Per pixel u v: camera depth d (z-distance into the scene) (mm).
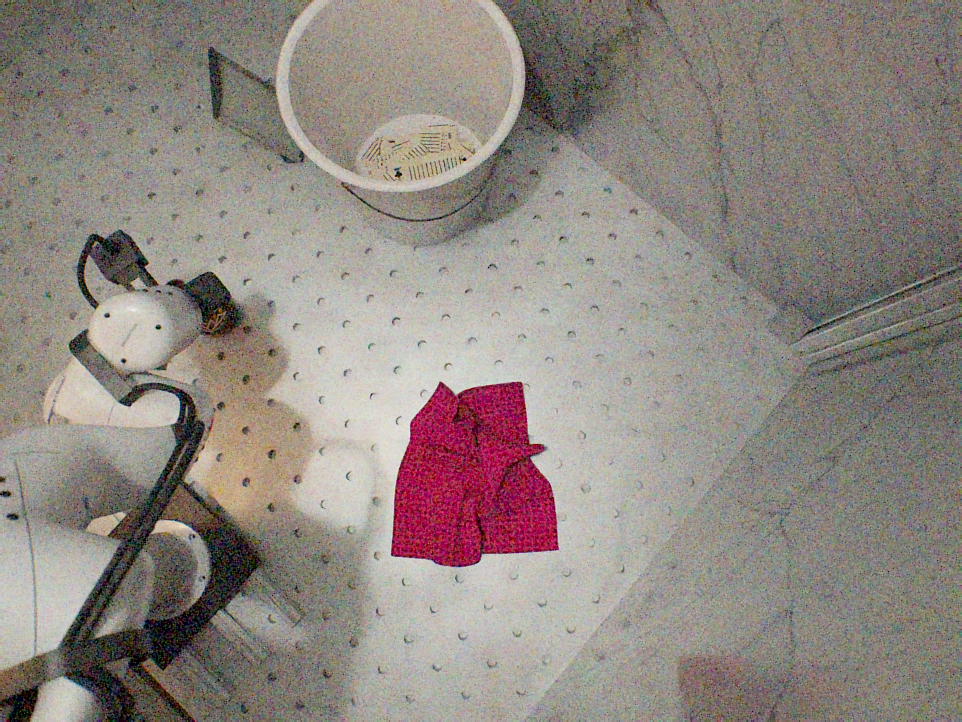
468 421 859
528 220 960
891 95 539
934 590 388
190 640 831
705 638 584
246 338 930
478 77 851
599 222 958
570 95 881
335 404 911
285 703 840
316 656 850
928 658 354
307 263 950
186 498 863
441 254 951
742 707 463
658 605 734
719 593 626
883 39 506
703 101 705
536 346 924
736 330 926
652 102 768
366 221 943
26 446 432
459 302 937
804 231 757
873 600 428
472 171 741
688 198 875
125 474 495
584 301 936
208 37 1020
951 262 631
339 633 855
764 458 793
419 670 846
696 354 920
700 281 940
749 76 631
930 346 634
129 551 361
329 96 838
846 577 472
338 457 897
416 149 955
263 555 874
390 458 897
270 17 1026
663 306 934
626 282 941
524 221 959
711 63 653
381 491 888
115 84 1006
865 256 716
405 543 873
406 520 878
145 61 1013
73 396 566
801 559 544
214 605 837
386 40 832
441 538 847
